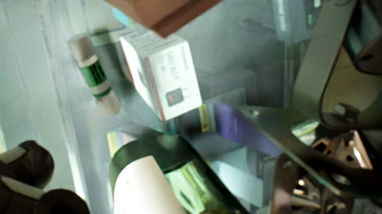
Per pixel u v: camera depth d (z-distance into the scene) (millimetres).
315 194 291
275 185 286
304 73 201
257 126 221
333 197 288
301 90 202
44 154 122
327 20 191
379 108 234
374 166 198
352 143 204
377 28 170
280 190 290
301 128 222
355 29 183
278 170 282
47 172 120
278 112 256
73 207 95
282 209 297
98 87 199
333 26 187
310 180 293
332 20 188
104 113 206
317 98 191
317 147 205
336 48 184
